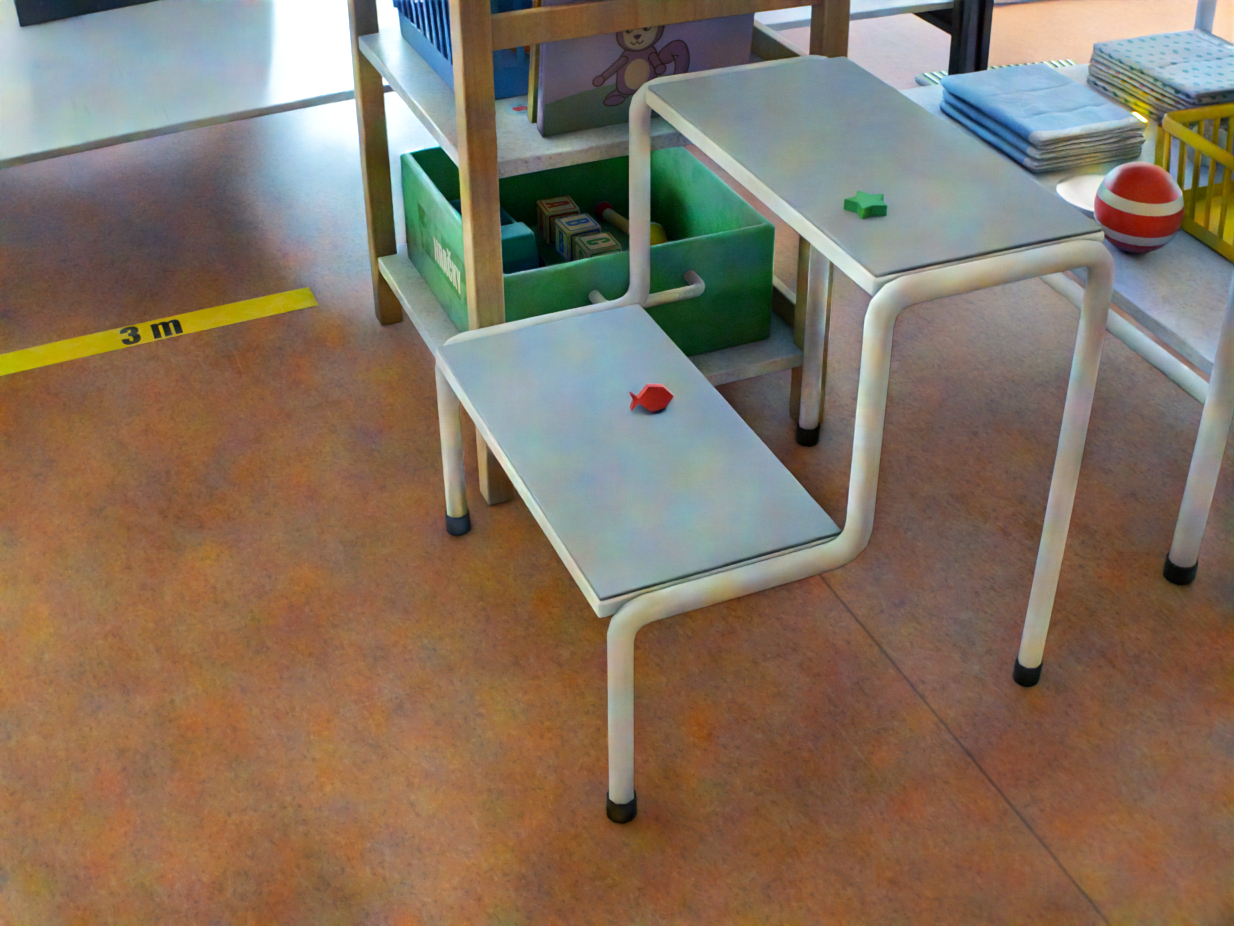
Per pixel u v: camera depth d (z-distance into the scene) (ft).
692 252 4.986
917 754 4.110
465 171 4.399
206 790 4.024
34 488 5.149
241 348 5.882
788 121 4.100
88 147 5.667
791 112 4.152
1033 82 5.829
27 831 3.891
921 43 8.565
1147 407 5.483
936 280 3.391
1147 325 4.626
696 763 4.101
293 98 5.928
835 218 3.620
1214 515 4.950
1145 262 4.881
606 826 3.923
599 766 4.097
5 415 5.526
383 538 4.910
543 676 4.385
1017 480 5.125
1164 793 3.960
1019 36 8.695
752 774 4.065
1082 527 4.911
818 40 4.624
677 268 4.996
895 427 5.390
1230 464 5.186
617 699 3.694
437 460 5.257
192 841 3.876
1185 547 4.591
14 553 4.857
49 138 5.694
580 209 5.967
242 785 4.040
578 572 3.685
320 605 4.645
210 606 4.642
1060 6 9.170
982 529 4.911
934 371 5.689
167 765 4.097
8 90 6.143
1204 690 4.276
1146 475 5.139
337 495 5.100
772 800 3.988
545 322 4.637
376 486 5.139
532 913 3.694
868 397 3.497
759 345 5.270
